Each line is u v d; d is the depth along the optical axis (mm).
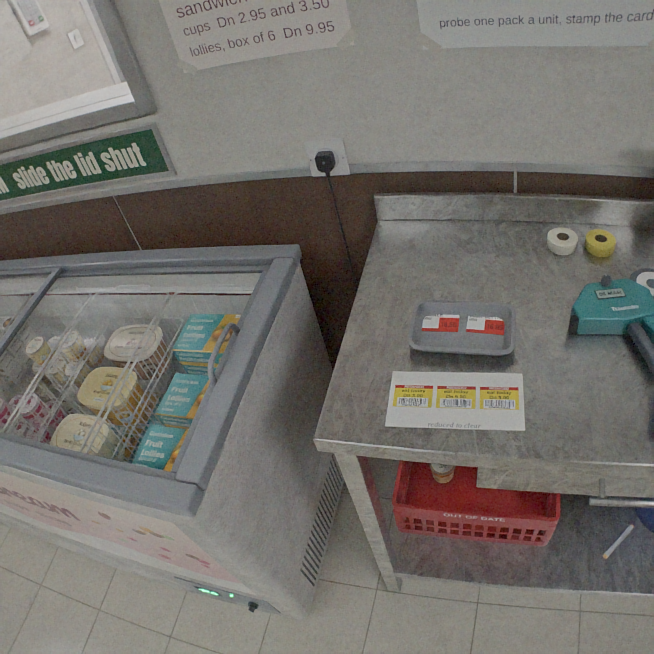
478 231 986
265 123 993
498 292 865
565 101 800
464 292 882
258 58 883
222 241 1273
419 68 832
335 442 736
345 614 1384
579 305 759
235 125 1011
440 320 843
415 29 777
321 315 1396
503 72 795
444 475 1316
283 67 889
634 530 1147
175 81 954
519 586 1136
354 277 1234
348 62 854
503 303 816
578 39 710
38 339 1372
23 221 1388
